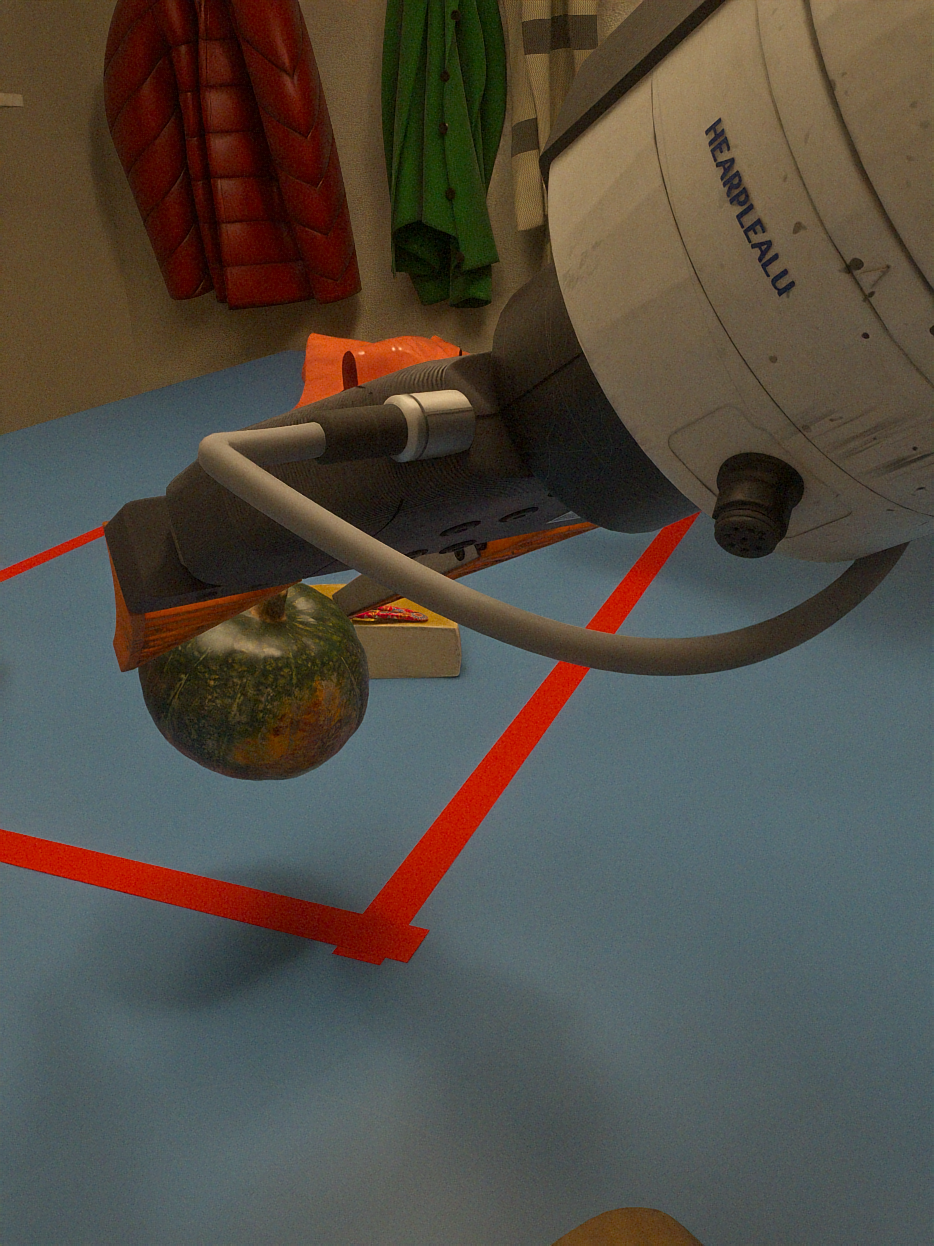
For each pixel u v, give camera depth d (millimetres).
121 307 2429
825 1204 262
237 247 2073
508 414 191
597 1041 314
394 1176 274
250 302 2112
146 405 1273
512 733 488
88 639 614
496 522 221
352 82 2066
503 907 373
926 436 131
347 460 174
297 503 155
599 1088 298
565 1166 275
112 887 393
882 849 395
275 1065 311
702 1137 281
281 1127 290
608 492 188
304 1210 267
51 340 2250
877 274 118
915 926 355
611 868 391
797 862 390
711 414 142
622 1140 282
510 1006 329
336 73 2072
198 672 317
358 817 430
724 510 143
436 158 1885
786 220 122
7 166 2099
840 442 136
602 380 150
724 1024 318
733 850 398
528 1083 301
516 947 354
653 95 137
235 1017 329
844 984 331
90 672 571
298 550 192
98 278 2355
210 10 1965
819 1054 306
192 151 2068
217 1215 266
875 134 112
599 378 150
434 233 2006
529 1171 274
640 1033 316
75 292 2297
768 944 350
